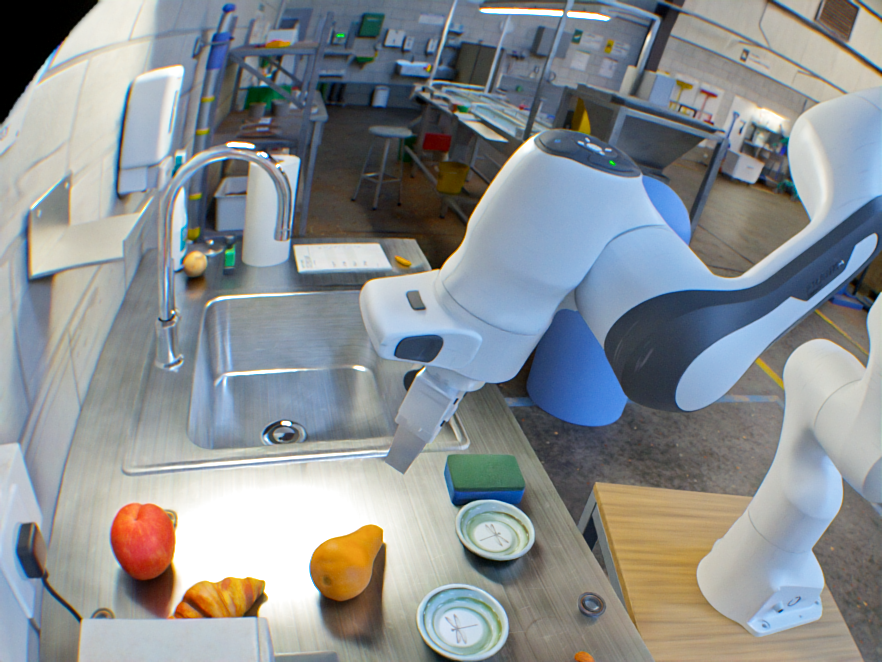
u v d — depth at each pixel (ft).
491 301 1.243
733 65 33.183
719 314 1.174
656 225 1.337
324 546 1.890
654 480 8.125
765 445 9.729
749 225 24.466
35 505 1.273
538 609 2.222
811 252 1.204
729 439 9.520
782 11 30.526
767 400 11.045
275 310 3.483
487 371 1.364
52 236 1.436
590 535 3.410
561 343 7.995
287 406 3.504
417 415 1.478
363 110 25.444
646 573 2.861
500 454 2.674
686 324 1.166
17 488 1.081
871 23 32.511
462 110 11.616
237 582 1.790
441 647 1.932
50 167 1.223
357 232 12.042
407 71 25.631
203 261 3.284
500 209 1.135
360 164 16.617
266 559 2.006
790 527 2.462
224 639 1.264
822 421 2.218
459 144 11.668
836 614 2.994
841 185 1.223
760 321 1.227
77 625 1.472
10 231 1.017
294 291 3.485
